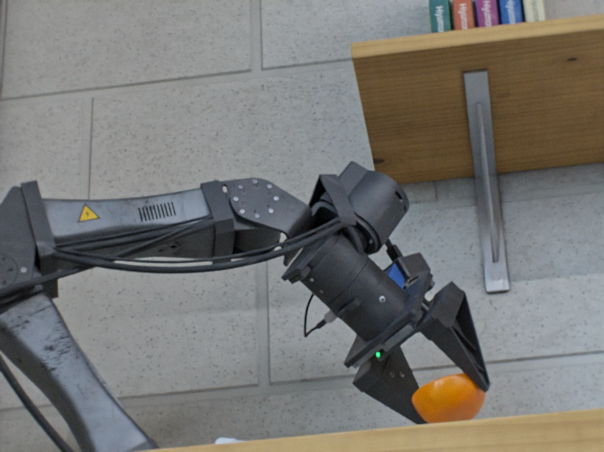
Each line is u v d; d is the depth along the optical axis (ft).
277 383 5.829
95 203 5.225
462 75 5.600
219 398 5.836
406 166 6.054
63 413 4.984
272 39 6.584
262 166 6.285
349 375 5.803
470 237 6.008
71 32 6.743
